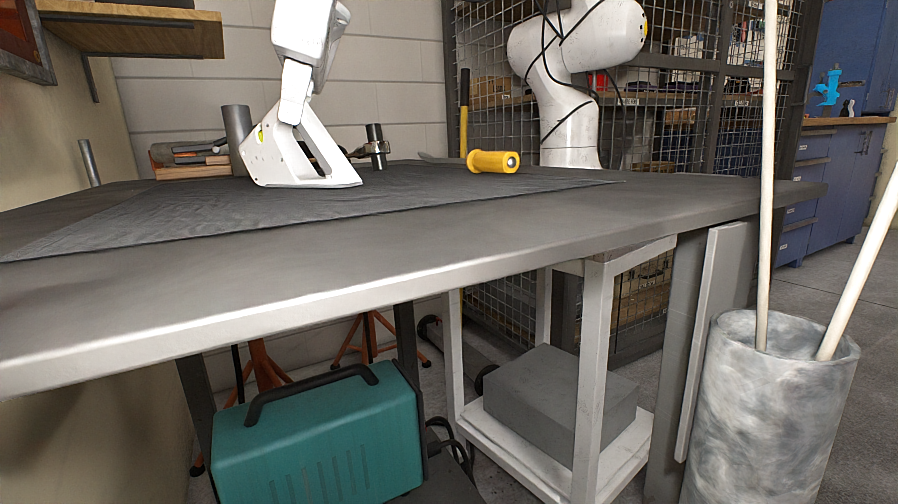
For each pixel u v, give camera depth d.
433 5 1.538
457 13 1.555
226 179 0.540
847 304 0.158
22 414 0.440
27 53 0.506
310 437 0.630
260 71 1.309
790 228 2.162
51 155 0.640
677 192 0.254
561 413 0.820
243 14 1.249
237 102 1.298
